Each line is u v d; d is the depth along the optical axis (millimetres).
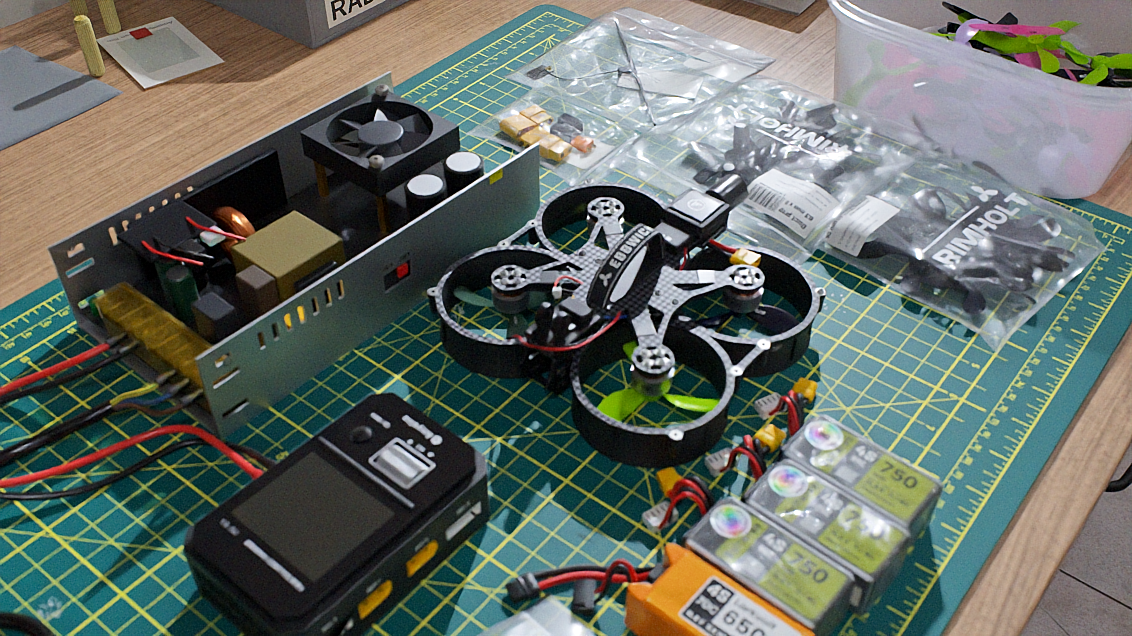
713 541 422
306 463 436
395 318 552
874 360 533
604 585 426
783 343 511
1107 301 565
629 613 415
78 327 547
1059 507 471
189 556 410
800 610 400
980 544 453
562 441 493
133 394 482
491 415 505
